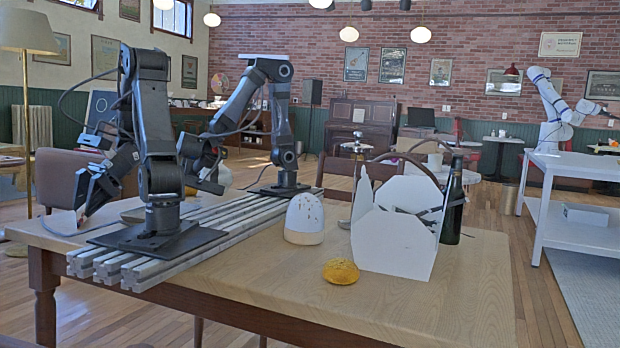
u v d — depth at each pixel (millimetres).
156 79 901
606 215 3691
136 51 900
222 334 1993
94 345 1839
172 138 878
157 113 888
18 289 2295
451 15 8483
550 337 2197
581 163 3346
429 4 8629
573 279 3049
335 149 9325
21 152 4313
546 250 3696
